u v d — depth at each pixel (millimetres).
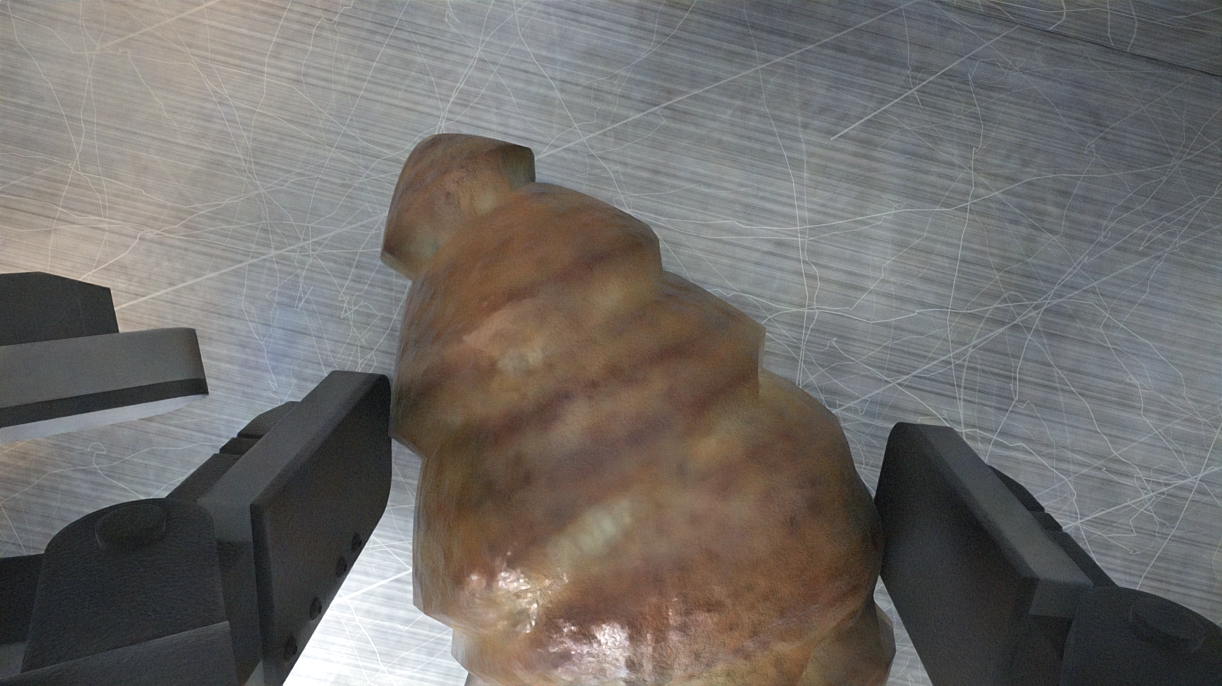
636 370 91
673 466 86
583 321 96
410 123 131
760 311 134
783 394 101
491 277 99
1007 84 137
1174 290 138
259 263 129
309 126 130
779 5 135
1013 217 137
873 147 135
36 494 126
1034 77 137
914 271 136
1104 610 66
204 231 129
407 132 131
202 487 81
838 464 95
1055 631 70
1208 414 138
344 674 129
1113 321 137
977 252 136
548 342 95
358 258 130
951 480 88
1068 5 126
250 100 129
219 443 128
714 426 91
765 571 84
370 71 131
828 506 90
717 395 90
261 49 130
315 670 129
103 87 128
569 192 112
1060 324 137
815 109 135
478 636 93
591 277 97
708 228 134
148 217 128
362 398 96
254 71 130
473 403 95
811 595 86
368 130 130
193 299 128
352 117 130
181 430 128
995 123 137
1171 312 138
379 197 130
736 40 134
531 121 132
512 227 104
